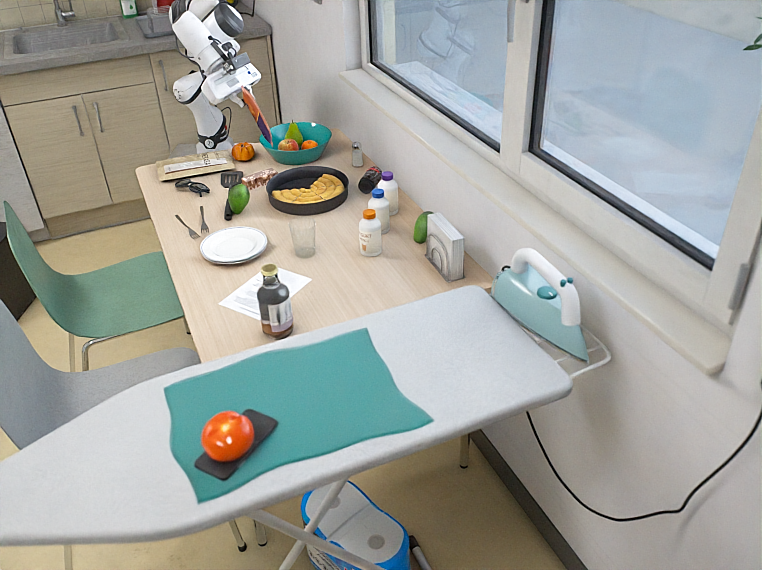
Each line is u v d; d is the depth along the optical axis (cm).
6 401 165.2
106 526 109.0
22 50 340.2
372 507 191.4
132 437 124.2
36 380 187.2
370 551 178.8
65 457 120.9
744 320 114.8
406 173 230.3
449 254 180.3
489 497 217.0
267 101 357.5
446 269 182.8
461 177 194.7
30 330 294.7
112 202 354.4
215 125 282.9
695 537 141.0
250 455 119.7
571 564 192.8
